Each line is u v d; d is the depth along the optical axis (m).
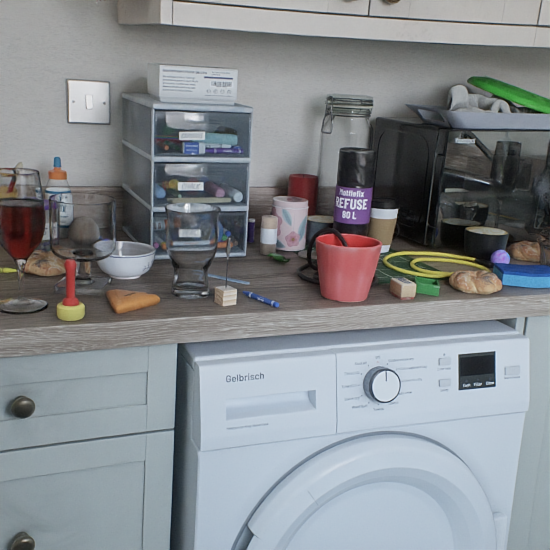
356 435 1.316
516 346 1.409
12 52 1.588
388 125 1.819
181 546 1.334
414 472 1.328
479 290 1.405
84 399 1.201
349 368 1.291
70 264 1.140
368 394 1.293
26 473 1.196
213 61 1.733
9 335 1.109
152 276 1.401
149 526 1.298
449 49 1.933
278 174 1.860
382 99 1.905
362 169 1.554
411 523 1.390
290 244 1.631
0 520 1.206
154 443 1.260
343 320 1.302
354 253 1.280
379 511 1.357
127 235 1.689
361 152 1.545
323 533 1.327
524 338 1.416
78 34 1.621
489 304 1.401
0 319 1.144
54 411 1.189
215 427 1.214
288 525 1.259
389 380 1.290
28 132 1.637
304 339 1.326
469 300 1.383
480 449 1.423
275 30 1.413
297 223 1.622
